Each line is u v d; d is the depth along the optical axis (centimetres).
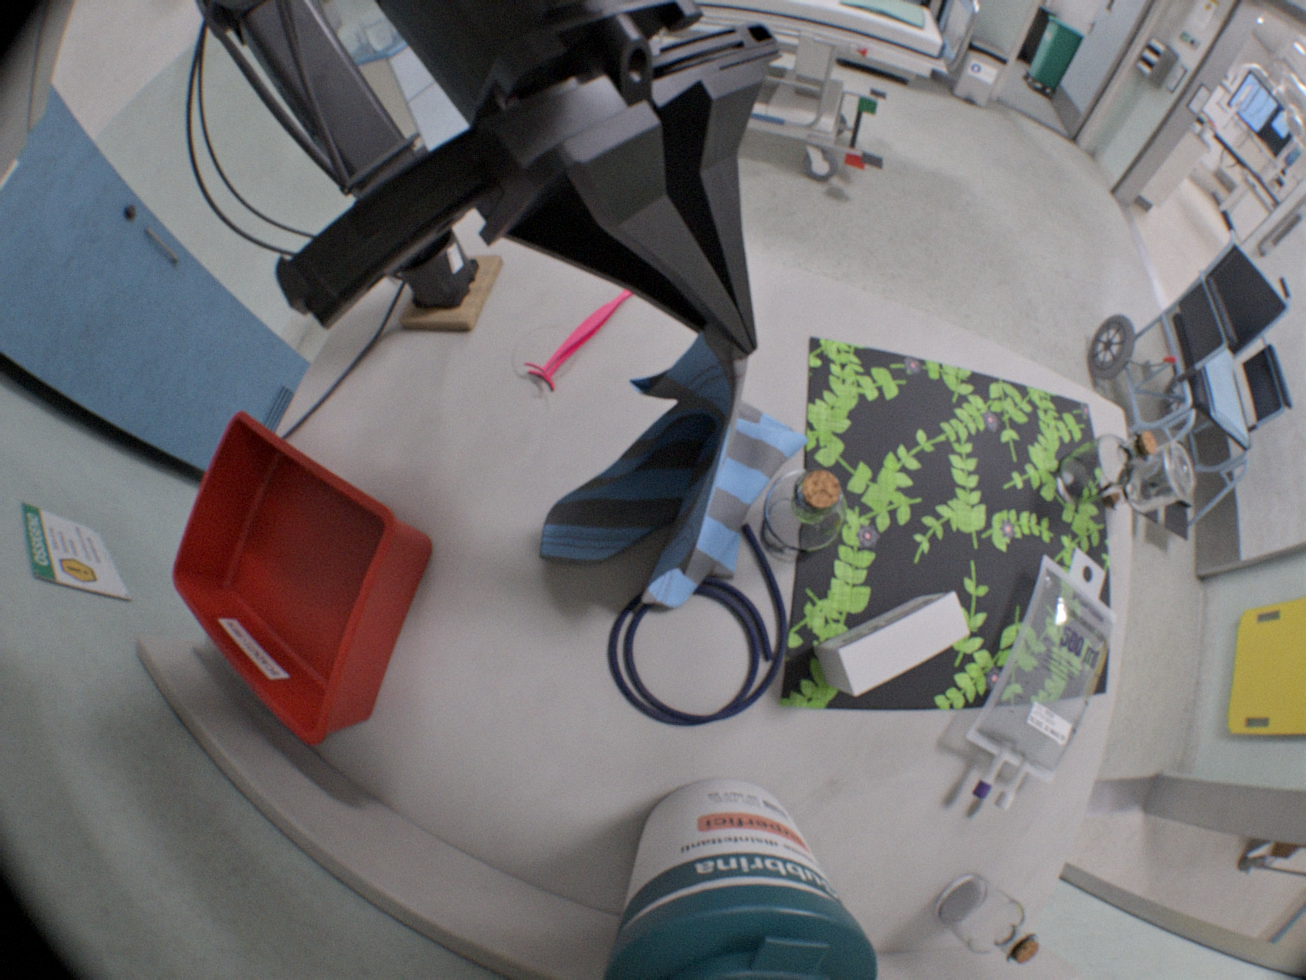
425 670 27.7
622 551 31.0
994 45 180.0
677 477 32.1
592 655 28.6
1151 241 189.2
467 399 34.8
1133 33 113.4
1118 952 11.7
